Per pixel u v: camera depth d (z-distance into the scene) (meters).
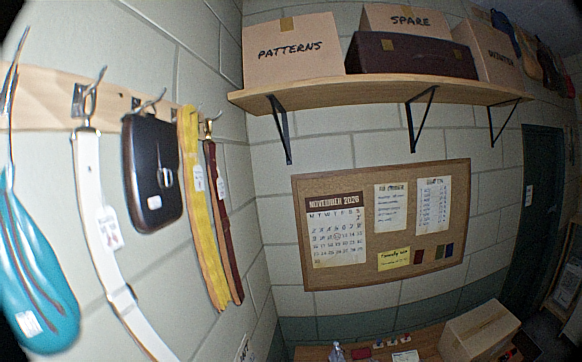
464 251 0.761
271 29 0.510
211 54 0.497
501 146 0.700
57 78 0.079
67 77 0.094
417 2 0.660
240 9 0.723
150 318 0.206
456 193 0.745
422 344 0.723
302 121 0.795
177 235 0.333
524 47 0.558
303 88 0.527
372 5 0.485
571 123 0.511
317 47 0.501
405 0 0.669
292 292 0.887
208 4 0.435
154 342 0.148
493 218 0.744
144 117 0.198
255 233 0.782
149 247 0.254
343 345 0.884
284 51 0.514
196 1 0.369
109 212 0.146
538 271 0.776
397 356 0.703
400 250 0.798
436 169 0.746
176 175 0.267
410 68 0.480
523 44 0.556
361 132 0.780
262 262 0.815
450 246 0.770
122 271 0.186
